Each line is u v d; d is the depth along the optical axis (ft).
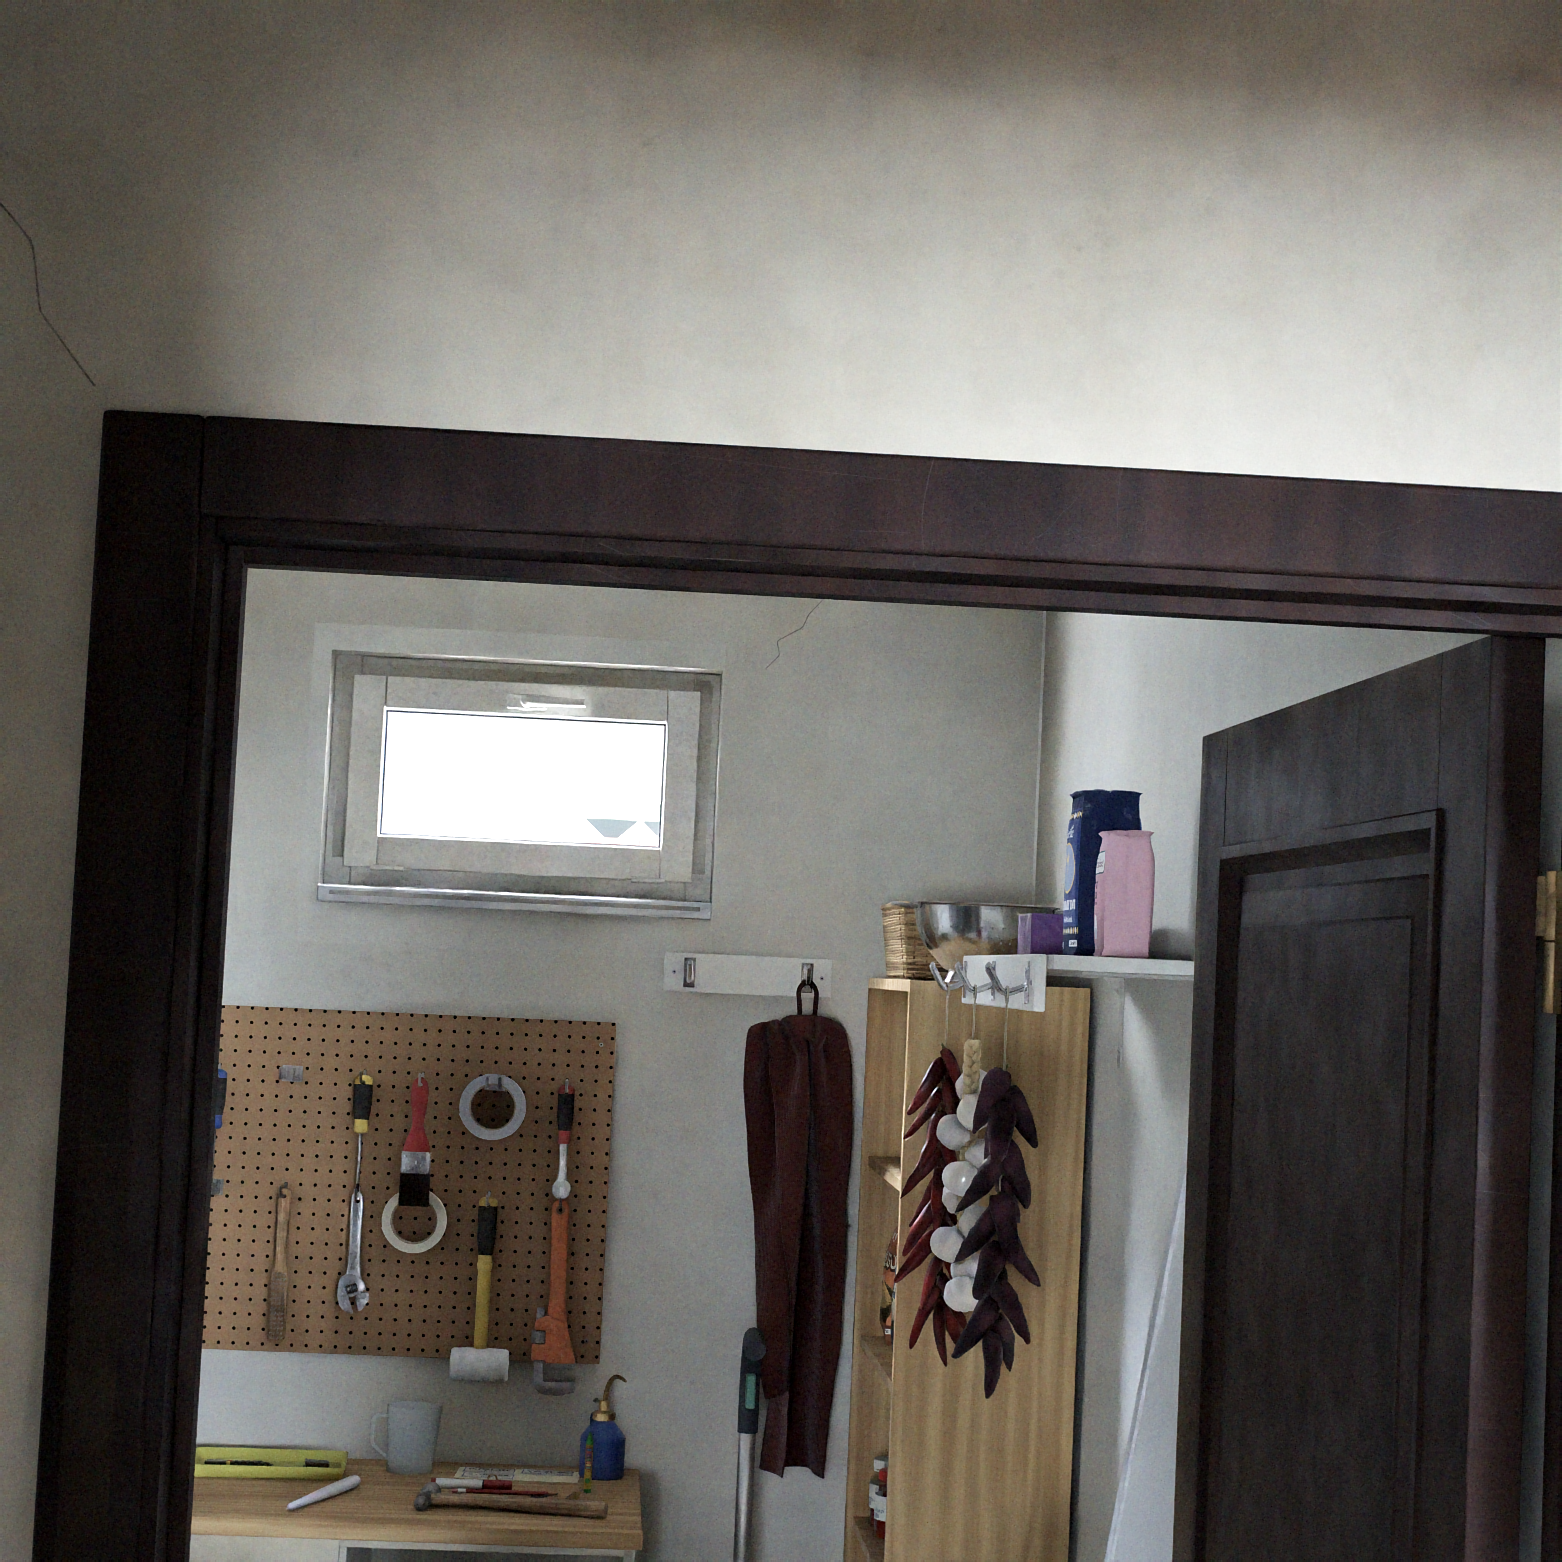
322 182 6.136
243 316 6.109
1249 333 6.232
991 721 16.975
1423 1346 6.883
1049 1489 14.335
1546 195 6.289
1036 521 6.139
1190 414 6.213
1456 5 6.304
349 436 6.066
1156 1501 10.560
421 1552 16.417
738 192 6.187
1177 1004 12.485
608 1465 16.112
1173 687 12.940
